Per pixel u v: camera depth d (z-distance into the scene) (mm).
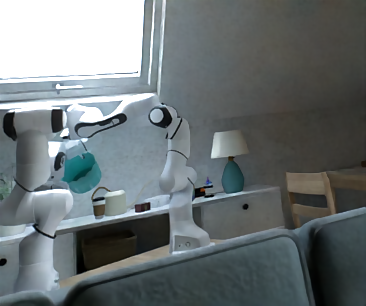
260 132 3017
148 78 2643
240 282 906
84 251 2097
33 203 1546
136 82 2619
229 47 2699
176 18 2460
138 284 834
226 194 2538
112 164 2542
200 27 2551
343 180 2687
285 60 2940
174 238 1959
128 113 2102
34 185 1528
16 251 1935
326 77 3178
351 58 3205
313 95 3199
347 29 3064
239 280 907
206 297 869
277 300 924
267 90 2985
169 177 1963
